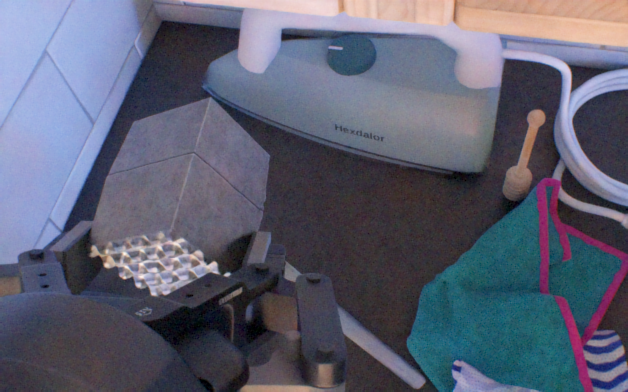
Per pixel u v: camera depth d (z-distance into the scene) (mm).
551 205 569
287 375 188
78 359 134
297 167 624
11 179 543
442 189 595
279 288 236
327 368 181
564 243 542
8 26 511
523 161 540
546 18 110
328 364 180
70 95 602
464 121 549
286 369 191
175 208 247
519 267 532
